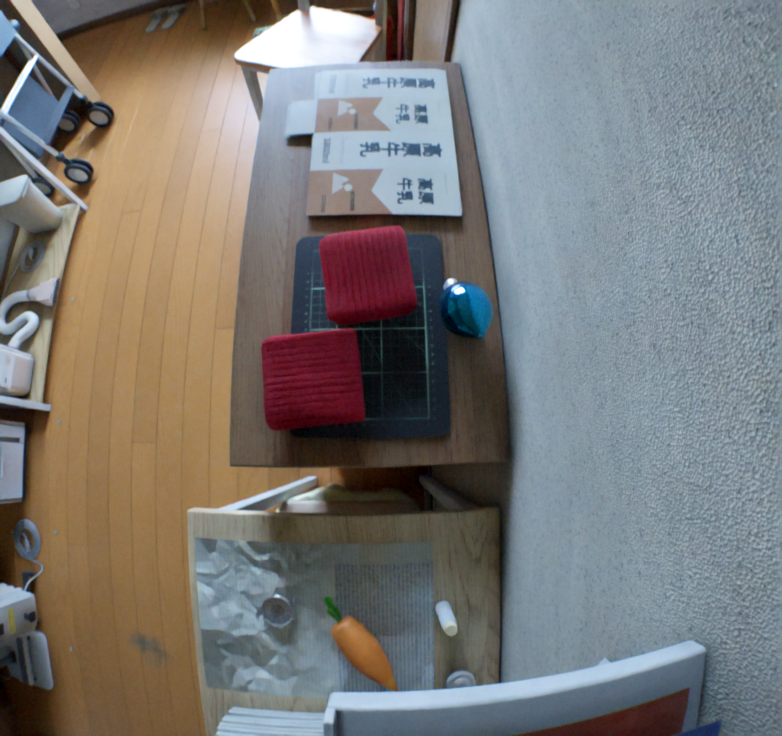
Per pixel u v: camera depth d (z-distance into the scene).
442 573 0.440
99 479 1.229
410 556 0.445
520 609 0.368
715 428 0.136
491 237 0.478
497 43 0.367
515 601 0.386
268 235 0.479
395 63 0.547
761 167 0.100
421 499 1.220
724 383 0.131
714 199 0.128
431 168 0.489
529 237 0.350
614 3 0.160
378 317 0.441
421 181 0.485
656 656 0.124
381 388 0.435
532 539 0.351
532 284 0.352
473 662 0.414
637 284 0.192
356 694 0.127
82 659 1.076
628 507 0.199
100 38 1.777
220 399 1.290
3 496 1.079
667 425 0.169
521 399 0.393
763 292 0.109
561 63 0.238
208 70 1.639
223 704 0.400
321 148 0.499
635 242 0.190
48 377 1.310
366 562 0.444
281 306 0.459
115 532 1.190
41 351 1.265
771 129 0.092
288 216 0.484
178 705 1.053
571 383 0.280
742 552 0.113
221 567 0.441
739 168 0.111
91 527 1.191
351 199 0.481
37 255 1.357
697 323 0.147
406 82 0.527
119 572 1.159
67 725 1.001
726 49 0.100
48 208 1.297
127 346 1.333
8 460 1.127
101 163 1.527
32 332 1.259
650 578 0.170
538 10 0.254
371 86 0.525
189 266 1.396
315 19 1.115
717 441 0.134
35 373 1.247
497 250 0.456
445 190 0.483
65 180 1.516
